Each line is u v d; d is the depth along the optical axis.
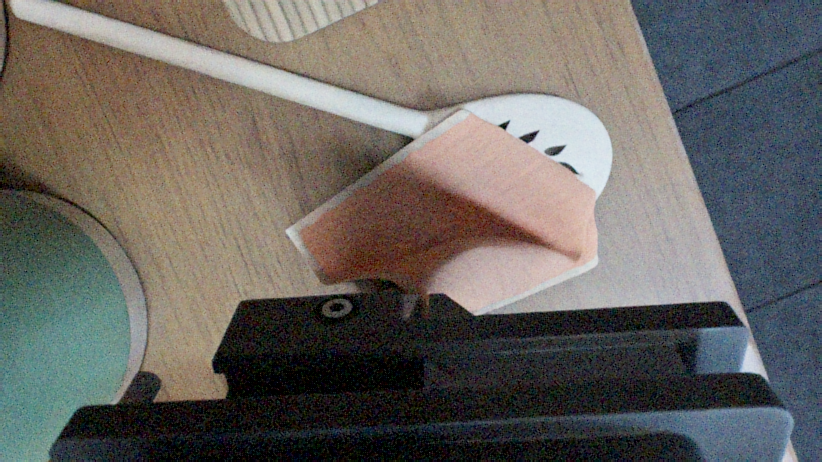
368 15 0.296
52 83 0.303
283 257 0.312
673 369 0.093
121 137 0.306
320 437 0.086
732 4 1.112
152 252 0.313
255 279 0.314
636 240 0.308
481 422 0.084
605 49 0.296
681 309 0.101
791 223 1.161
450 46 0.297
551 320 0.102
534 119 0.289
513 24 0.295
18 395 0.214
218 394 0.322
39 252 0.252
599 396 0.086
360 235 0.308
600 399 0.085
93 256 0.283
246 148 0.306
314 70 0.300
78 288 0.261
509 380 0.094
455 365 0.098
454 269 0.189
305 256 0.309
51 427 0.240
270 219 0.310
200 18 0.298
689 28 1.119
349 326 0.105
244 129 0.304
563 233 0.288
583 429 0.084
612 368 0.094
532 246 0.258
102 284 0.279
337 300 0.112
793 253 1.168
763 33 1.117
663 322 0.099
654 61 1.127
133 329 0.299
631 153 0.302
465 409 0.086
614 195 0.305
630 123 0.300
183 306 0.317
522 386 0.089
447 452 0.084
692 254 0.308
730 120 1.139
